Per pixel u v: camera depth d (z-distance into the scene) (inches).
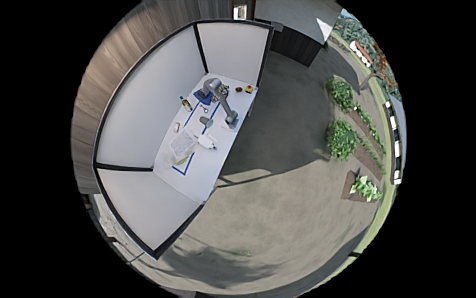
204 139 33.62
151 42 13.04
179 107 40.22
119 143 16.34
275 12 44.07
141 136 25.16
